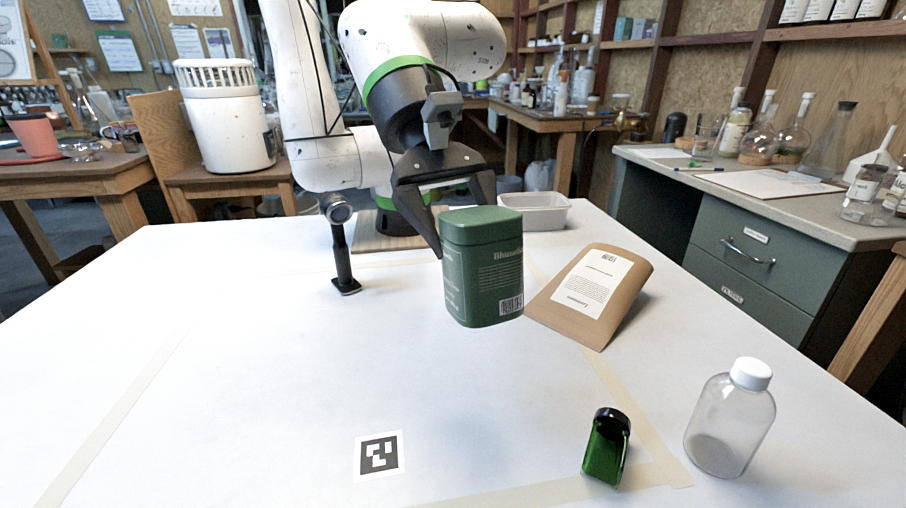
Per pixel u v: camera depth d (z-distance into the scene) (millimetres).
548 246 893
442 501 379
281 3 681
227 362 554
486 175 456
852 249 729
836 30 1151
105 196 1144
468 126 4362
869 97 1157
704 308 671
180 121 1403
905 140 1083
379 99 436
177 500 381
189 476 403
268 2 682
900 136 1093
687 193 1609
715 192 1031
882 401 1051
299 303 688
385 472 406
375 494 386
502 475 403
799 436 444
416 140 434
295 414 473
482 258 363
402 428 455
